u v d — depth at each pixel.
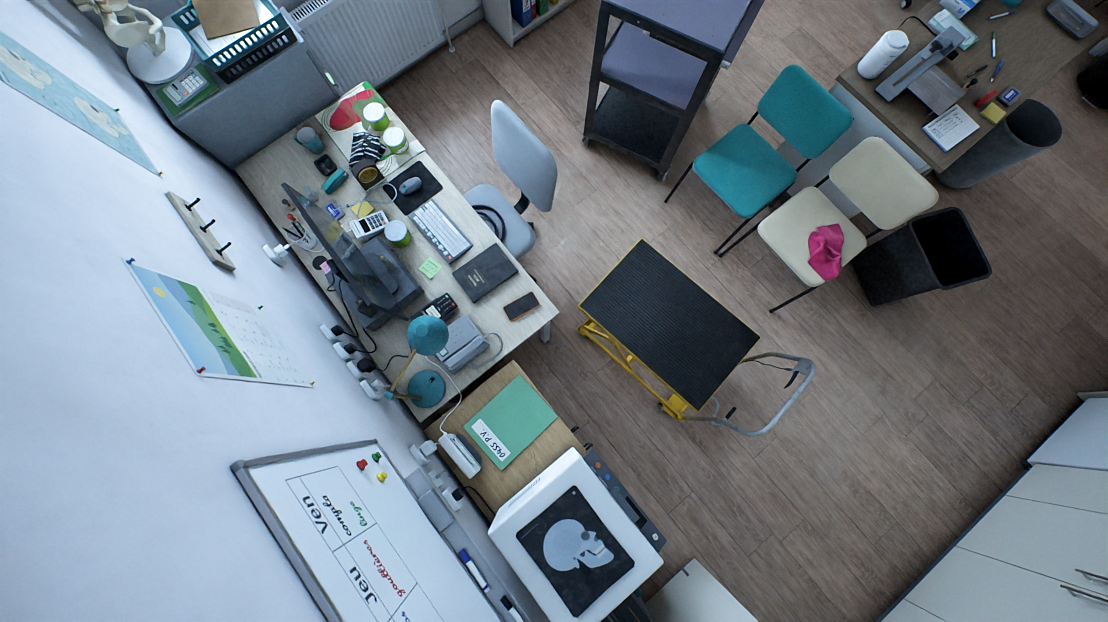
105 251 0.831
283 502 0.758
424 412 1.806
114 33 1.528
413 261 1.937
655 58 2.217
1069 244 2.709
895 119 1.927
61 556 0.435
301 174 2.025
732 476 2.451
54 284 0.667
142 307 0.811
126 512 0.522
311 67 1.902
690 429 2.503
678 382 1.926
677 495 2.433
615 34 2.239
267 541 0.683
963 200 2.772
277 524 0.703
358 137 2.039
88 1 1.581
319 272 1.930
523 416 1.816
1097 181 2.792
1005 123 2.350
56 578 0.419
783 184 2.312
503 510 1.589
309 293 1.817
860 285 2.666
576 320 2.635
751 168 2.320
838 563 2.358
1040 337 2.595
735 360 1.943
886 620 2.192
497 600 1.222
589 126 2.611
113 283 0.787
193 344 0.867
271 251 1.686
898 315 2.627
